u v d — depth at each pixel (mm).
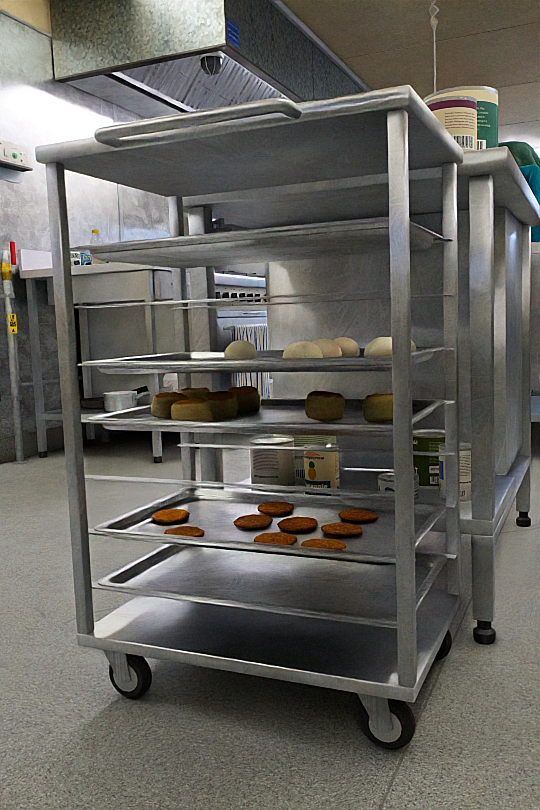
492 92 1536
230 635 1200
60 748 1108
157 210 4790
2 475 3258
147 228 4685
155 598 1377
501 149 1273
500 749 1063
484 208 1314
